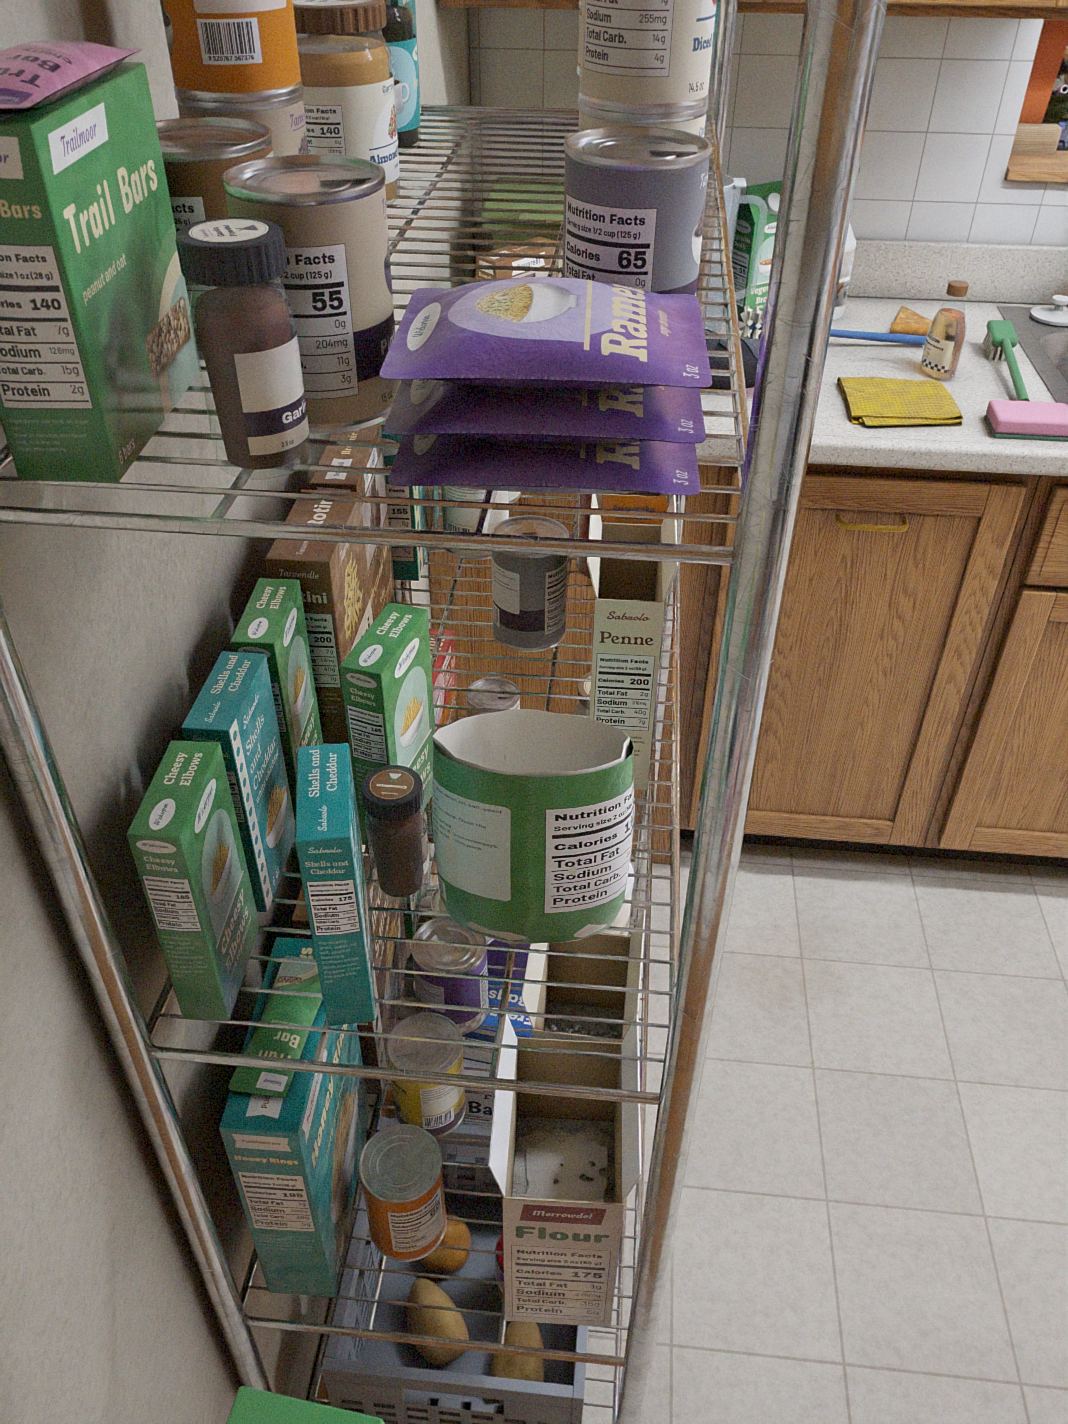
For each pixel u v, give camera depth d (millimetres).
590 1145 1048
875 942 2071
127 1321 827
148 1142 843
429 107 1183
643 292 534
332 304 529
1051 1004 1966
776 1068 1864
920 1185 1707
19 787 601
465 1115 1185
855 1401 1476
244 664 804
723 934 624
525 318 491
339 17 789
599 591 986
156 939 832
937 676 1855
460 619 1906
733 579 485
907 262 2025
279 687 851
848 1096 1824
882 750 1973
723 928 618
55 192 451
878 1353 1522
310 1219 951
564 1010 1213
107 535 710
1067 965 2032
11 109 451
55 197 451
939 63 1841
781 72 1872
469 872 794
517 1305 1005
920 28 1814
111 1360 803
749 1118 1793
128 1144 807
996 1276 1602
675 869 898
